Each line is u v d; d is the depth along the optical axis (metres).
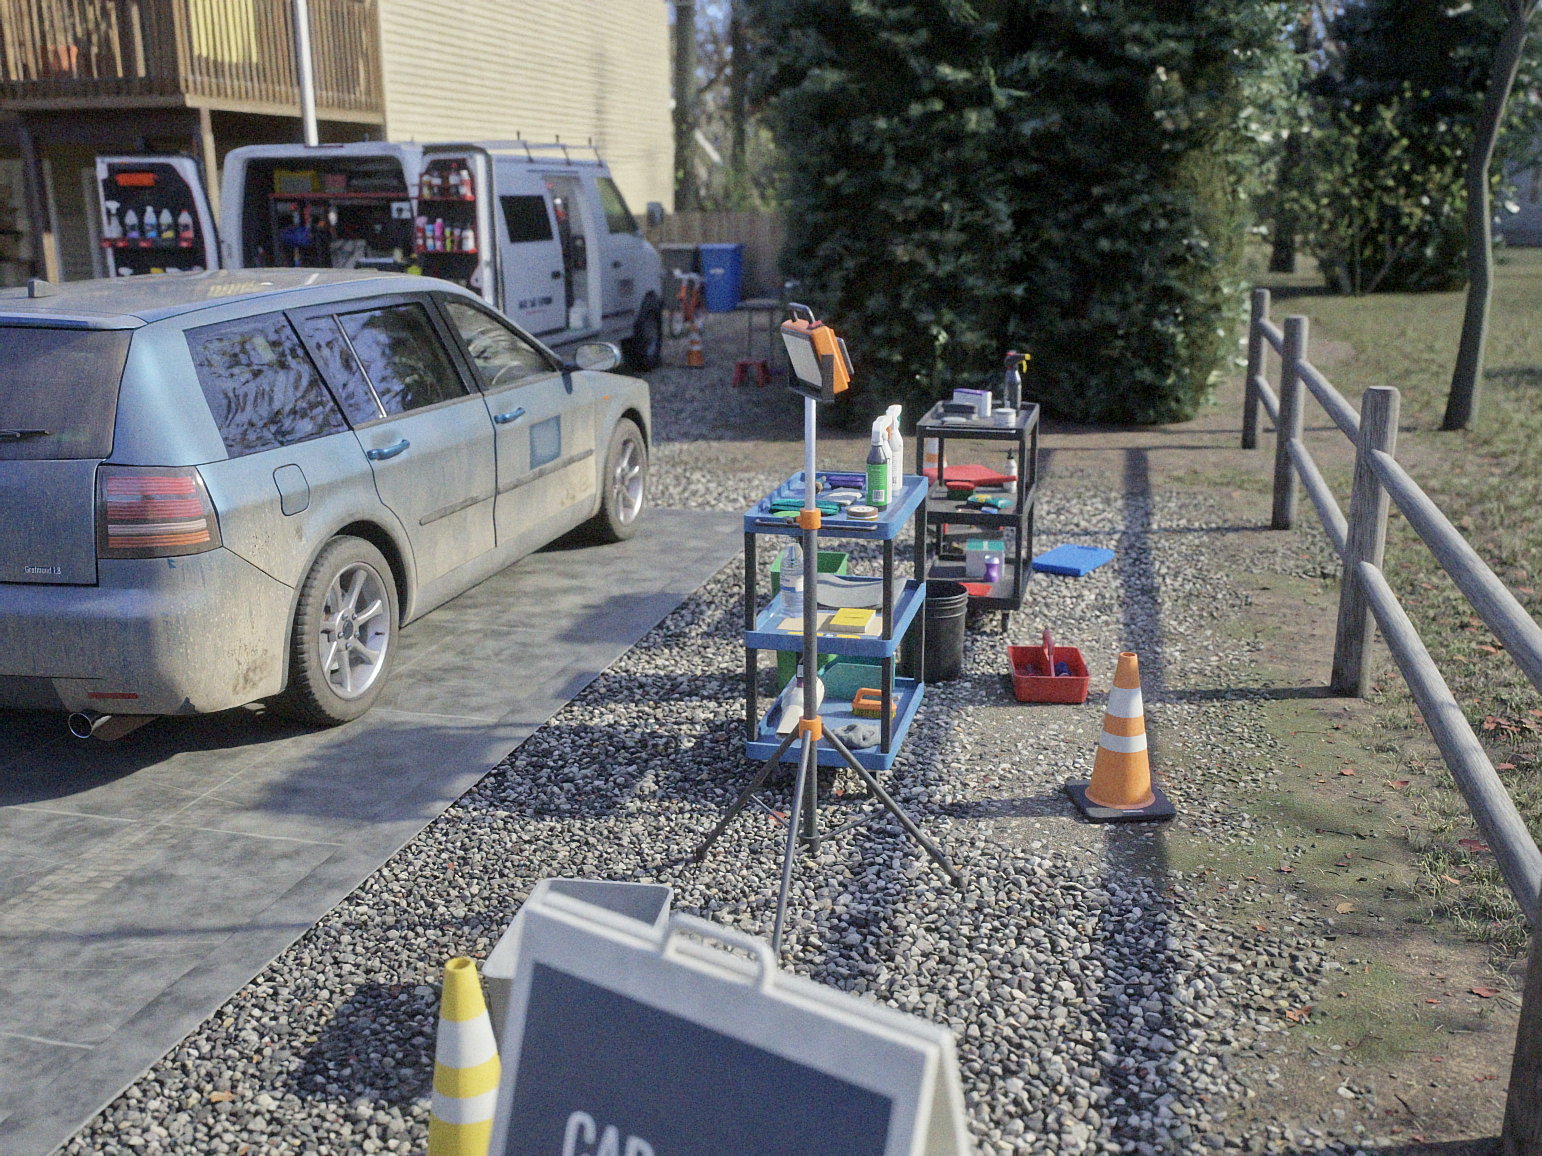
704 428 11.227
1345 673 5.175
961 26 10.266
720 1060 1.640
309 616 4.649
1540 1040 2.593
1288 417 7.574
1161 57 10.472
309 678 4.676
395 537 5.122
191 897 3.722
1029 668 5.356
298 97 15.116
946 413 6.102
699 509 8.276
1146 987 3.294
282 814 4.226
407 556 5.222
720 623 6.128
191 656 4.199
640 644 5.868
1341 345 16.951
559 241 12.115
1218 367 11.441
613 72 23.788
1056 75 10.901
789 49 10.286
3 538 4.161
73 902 3.701
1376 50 24.422
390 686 5.324
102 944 3.494
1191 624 6.051
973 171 10.605
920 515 4.684
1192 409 11.130
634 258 14.185
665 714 5.050
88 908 3.669
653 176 25.939
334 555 4.775
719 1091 1.637
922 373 10.677
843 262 10.754
